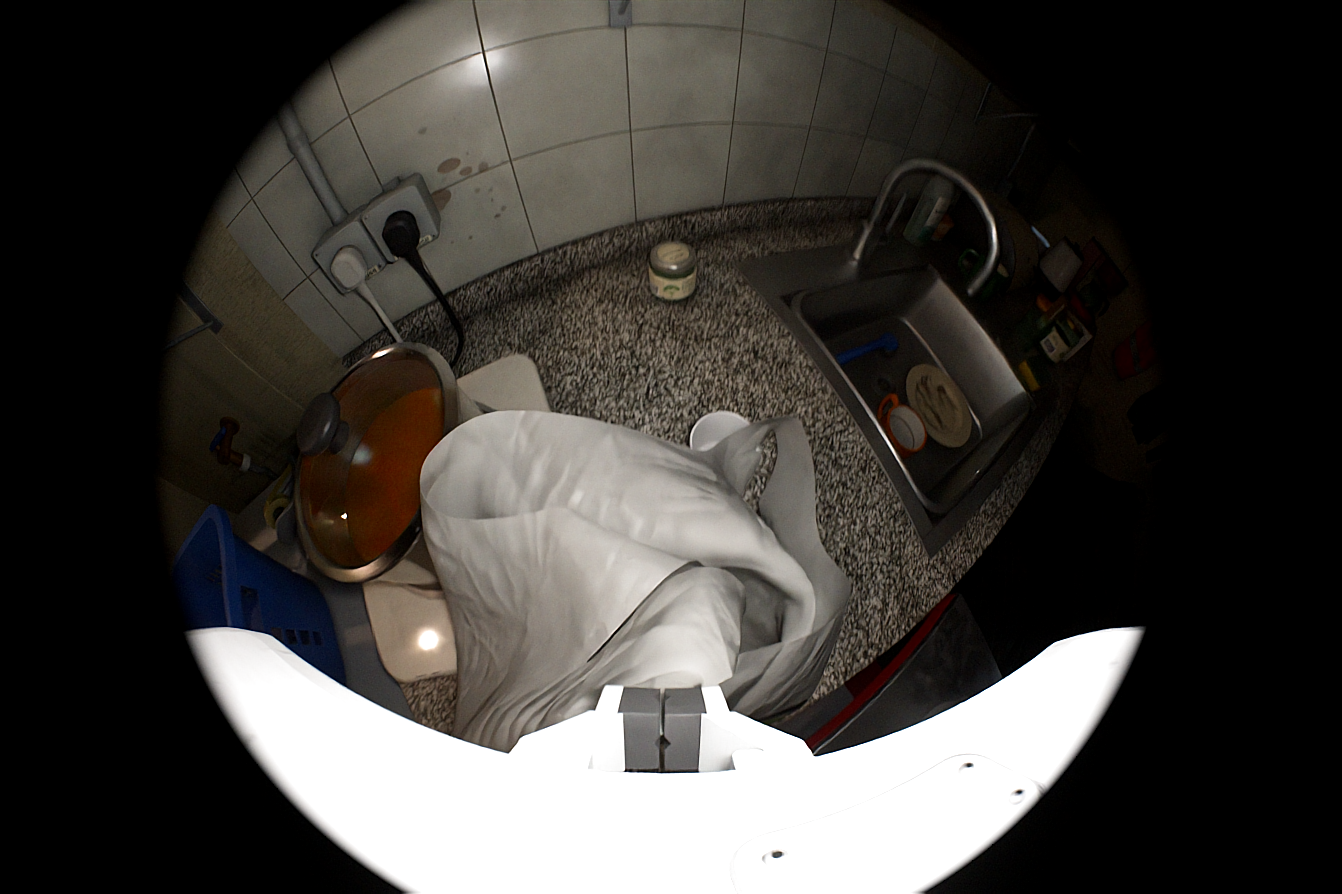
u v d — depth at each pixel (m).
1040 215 0.657
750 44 0.209
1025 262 0.458
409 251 0.260
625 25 0.163
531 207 0.350
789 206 0.495
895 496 0.339
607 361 0.404
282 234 0.163
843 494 0.341
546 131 0.265
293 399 0.349
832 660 0.274
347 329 0.334
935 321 0.566
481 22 0.106
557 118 0.255
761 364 0.403
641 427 0.371
